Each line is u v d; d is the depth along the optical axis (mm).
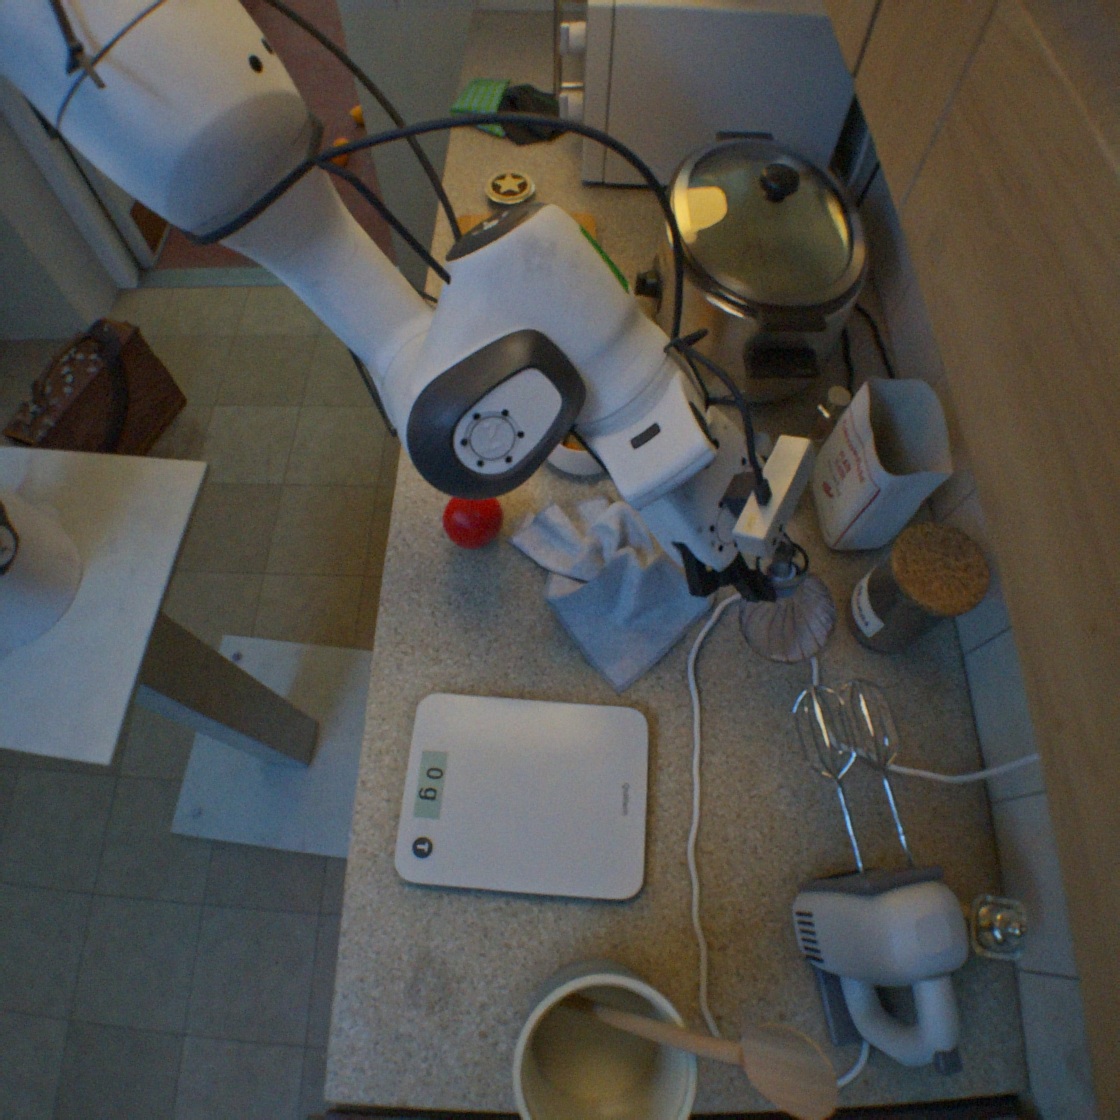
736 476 531
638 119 911
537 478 805
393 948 598
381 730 682
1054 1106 516
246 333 2064
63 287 1883
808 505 795
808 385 868
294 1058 1287
